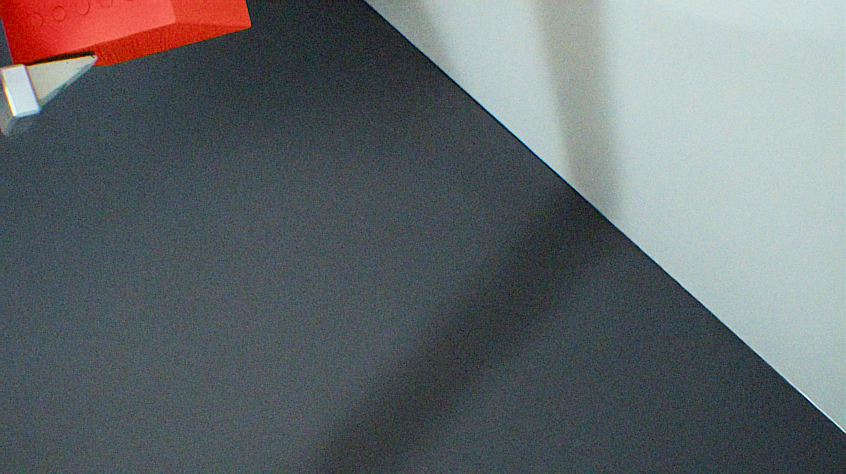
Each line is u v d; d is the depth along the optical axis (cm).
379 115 80.8
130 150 80.4
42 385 78.4
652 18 45.5
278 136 80.5
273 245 79.6
